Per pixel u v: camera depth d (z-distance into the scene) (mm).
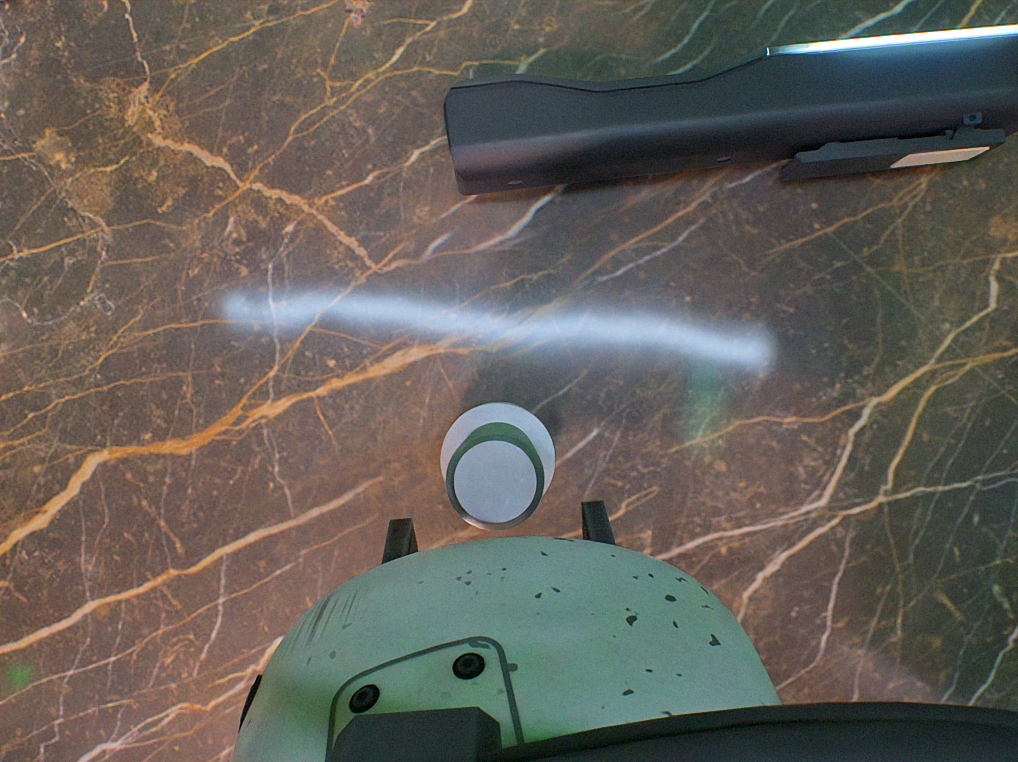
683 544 202
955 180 203
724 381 202
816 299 203
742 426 202
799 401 202
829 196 203
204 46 201
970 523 203
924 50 177
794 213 203
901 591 202
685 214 202
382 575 95
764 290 202
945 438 203
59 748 199
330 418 201
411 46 202
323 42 202
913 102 177
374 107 202
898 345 203
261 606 200
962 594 202
